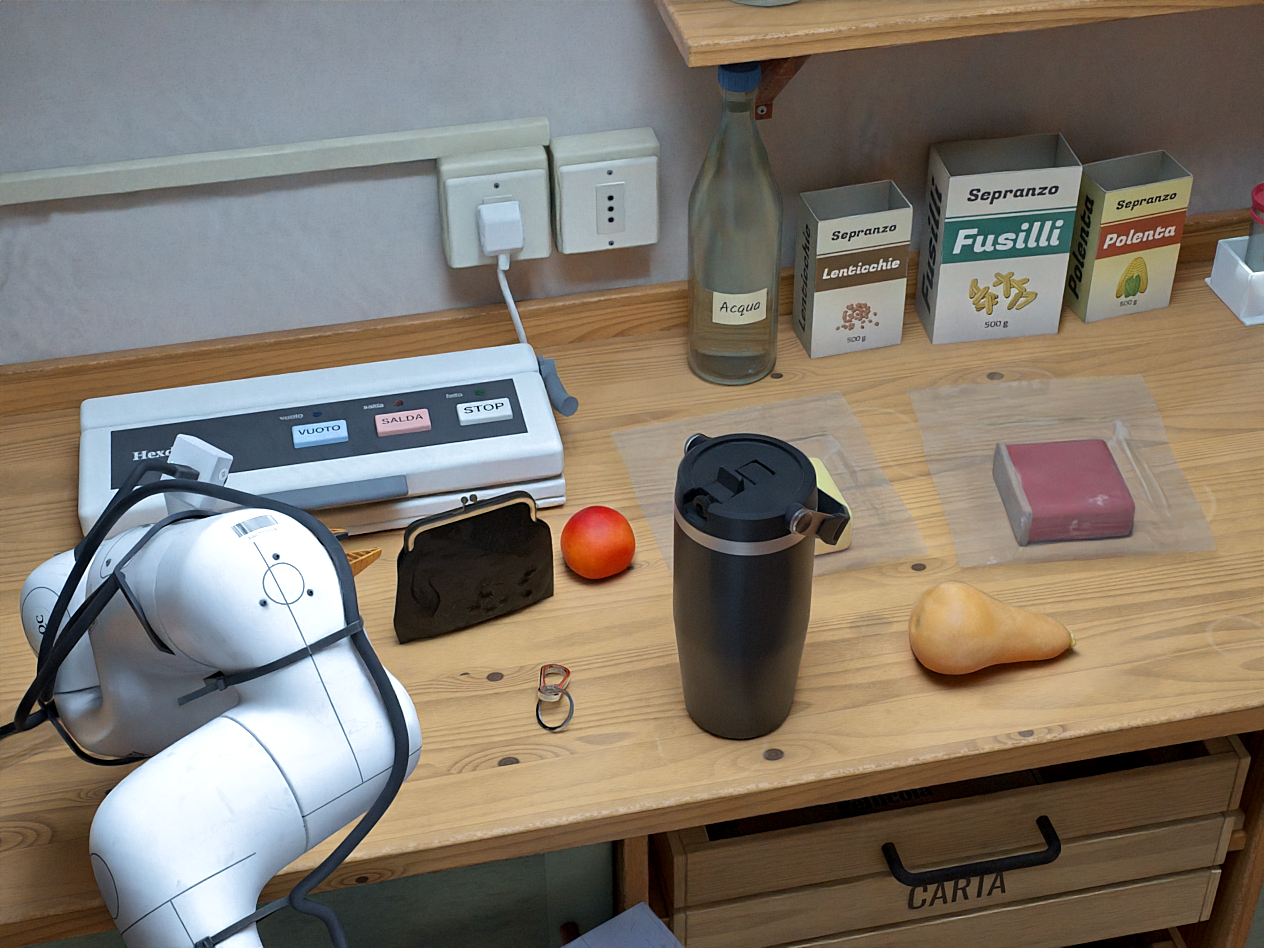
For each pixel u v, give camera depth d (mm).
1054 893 1498
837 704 1367
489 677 1392
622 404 1653
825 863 1416
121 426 1526
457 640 1423
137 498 1052
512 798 1301
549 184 1641
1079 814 1445
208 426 1523
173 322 1644
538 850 1296
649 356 1709
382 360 1693
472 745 1339
